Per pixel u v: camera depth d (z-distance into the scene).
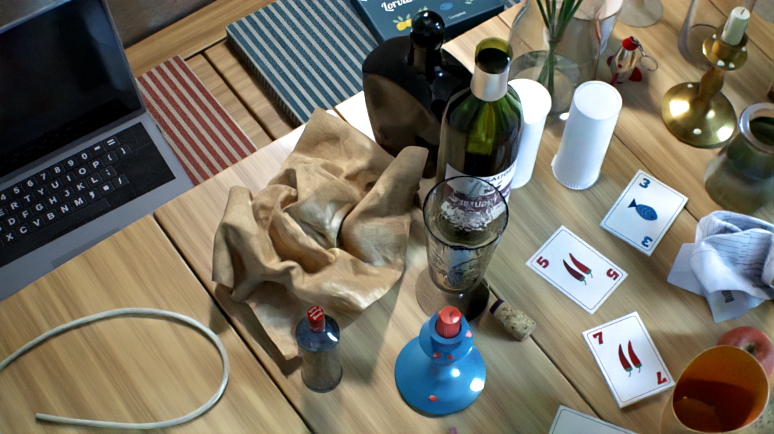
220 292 1.170
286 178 1.204
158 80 1.619
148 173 1.526
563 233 1.206
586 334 1.145
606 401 1.117
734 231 1.166
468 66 1.310
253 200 1.176
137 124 1.563
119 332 1.147
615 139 1.265
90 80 1.494
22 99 1.455
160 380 1.123
